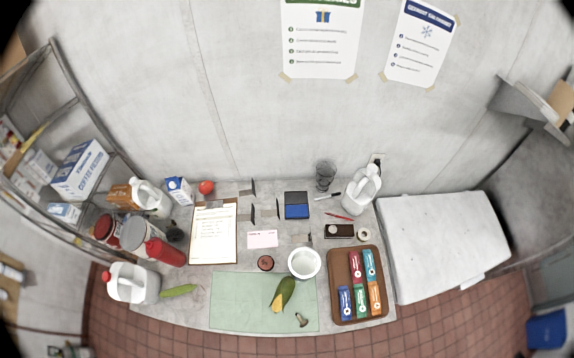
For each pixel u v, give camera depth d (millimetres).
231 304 564
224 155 742
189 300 554
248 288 604
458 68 396
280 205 816
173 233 638
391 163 834
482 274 621
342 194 853
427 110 565
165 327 1061
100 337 782
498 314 943
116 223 615
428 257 703
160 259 507
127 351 808
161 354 897
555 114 195
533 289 881
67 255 854
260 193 852
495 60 316
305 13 326
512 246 670
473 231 760
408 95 521
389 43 380
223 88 492
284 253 690
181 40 339
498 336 784
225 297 577
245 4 294
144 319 1058
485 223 783
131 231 529
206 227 739
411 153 773
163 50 347
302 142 710
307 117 611
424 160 817
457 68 397
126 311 1055
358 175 690
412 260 702
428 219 822
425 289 616
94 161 480
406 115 594
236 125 619
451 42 328
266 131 654
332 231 685
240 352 1032
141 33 280
